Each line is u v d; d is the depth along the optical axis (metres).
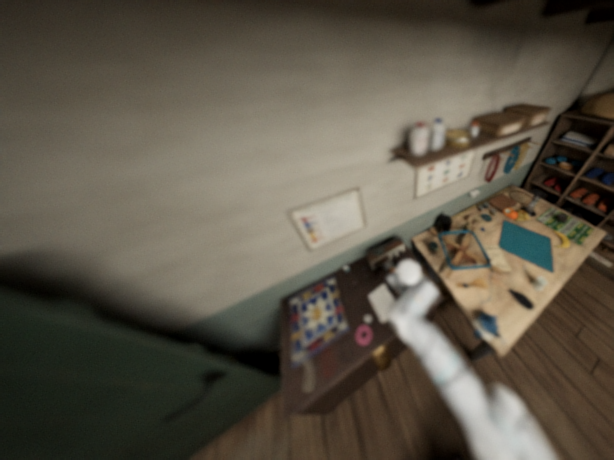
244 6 0.430
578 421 1.048
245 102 0.519
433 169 1.140
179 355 0.601
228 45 0.448
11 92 0.340
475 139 0.965
